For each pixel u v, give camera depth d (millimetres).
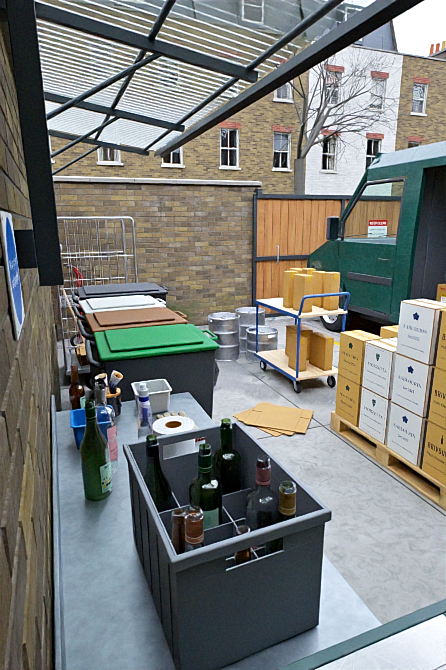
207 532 917
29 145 851
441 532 2318
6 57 1374
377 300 5512
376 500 2590
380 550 2195
